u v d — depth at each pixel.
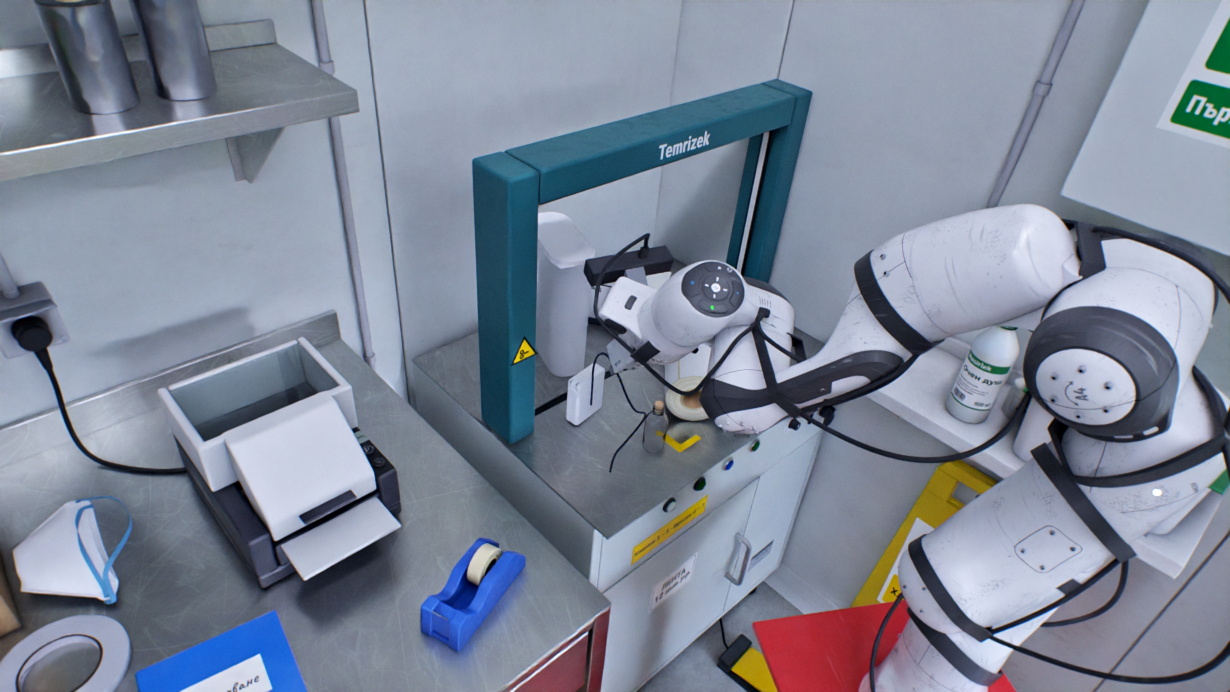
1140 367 0.558
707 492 1.437
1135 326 0.567
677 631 1.708
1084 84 1.128
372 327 1.458
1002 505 0.771
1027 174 1.231
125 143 0.808
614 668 1.549
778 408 0.851
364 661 0.904
